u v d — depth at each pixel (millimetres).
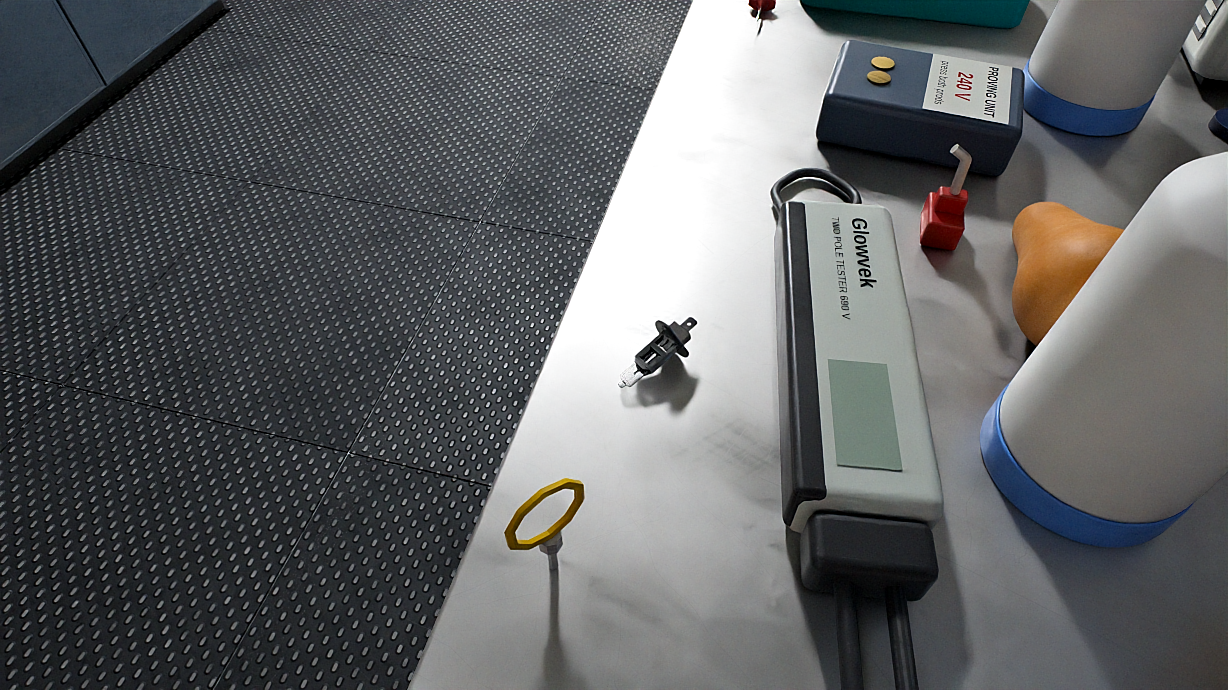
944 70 501
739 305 415
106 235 1628
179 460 1261
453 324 1456
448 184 1736
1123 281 259
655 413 368
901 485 302
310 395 1348
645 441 358
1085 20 476
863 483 303
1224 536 325
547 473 347
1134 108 501
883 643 296
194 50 2136
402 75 2043
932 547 291
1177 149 505
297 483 1232
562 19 2241
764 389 377
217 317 1471
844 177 487
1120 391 269
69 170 1778
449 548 1157
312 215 1668
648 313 411
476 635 299
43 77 1730
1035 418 310
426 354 1407
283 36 2185
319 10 2287
